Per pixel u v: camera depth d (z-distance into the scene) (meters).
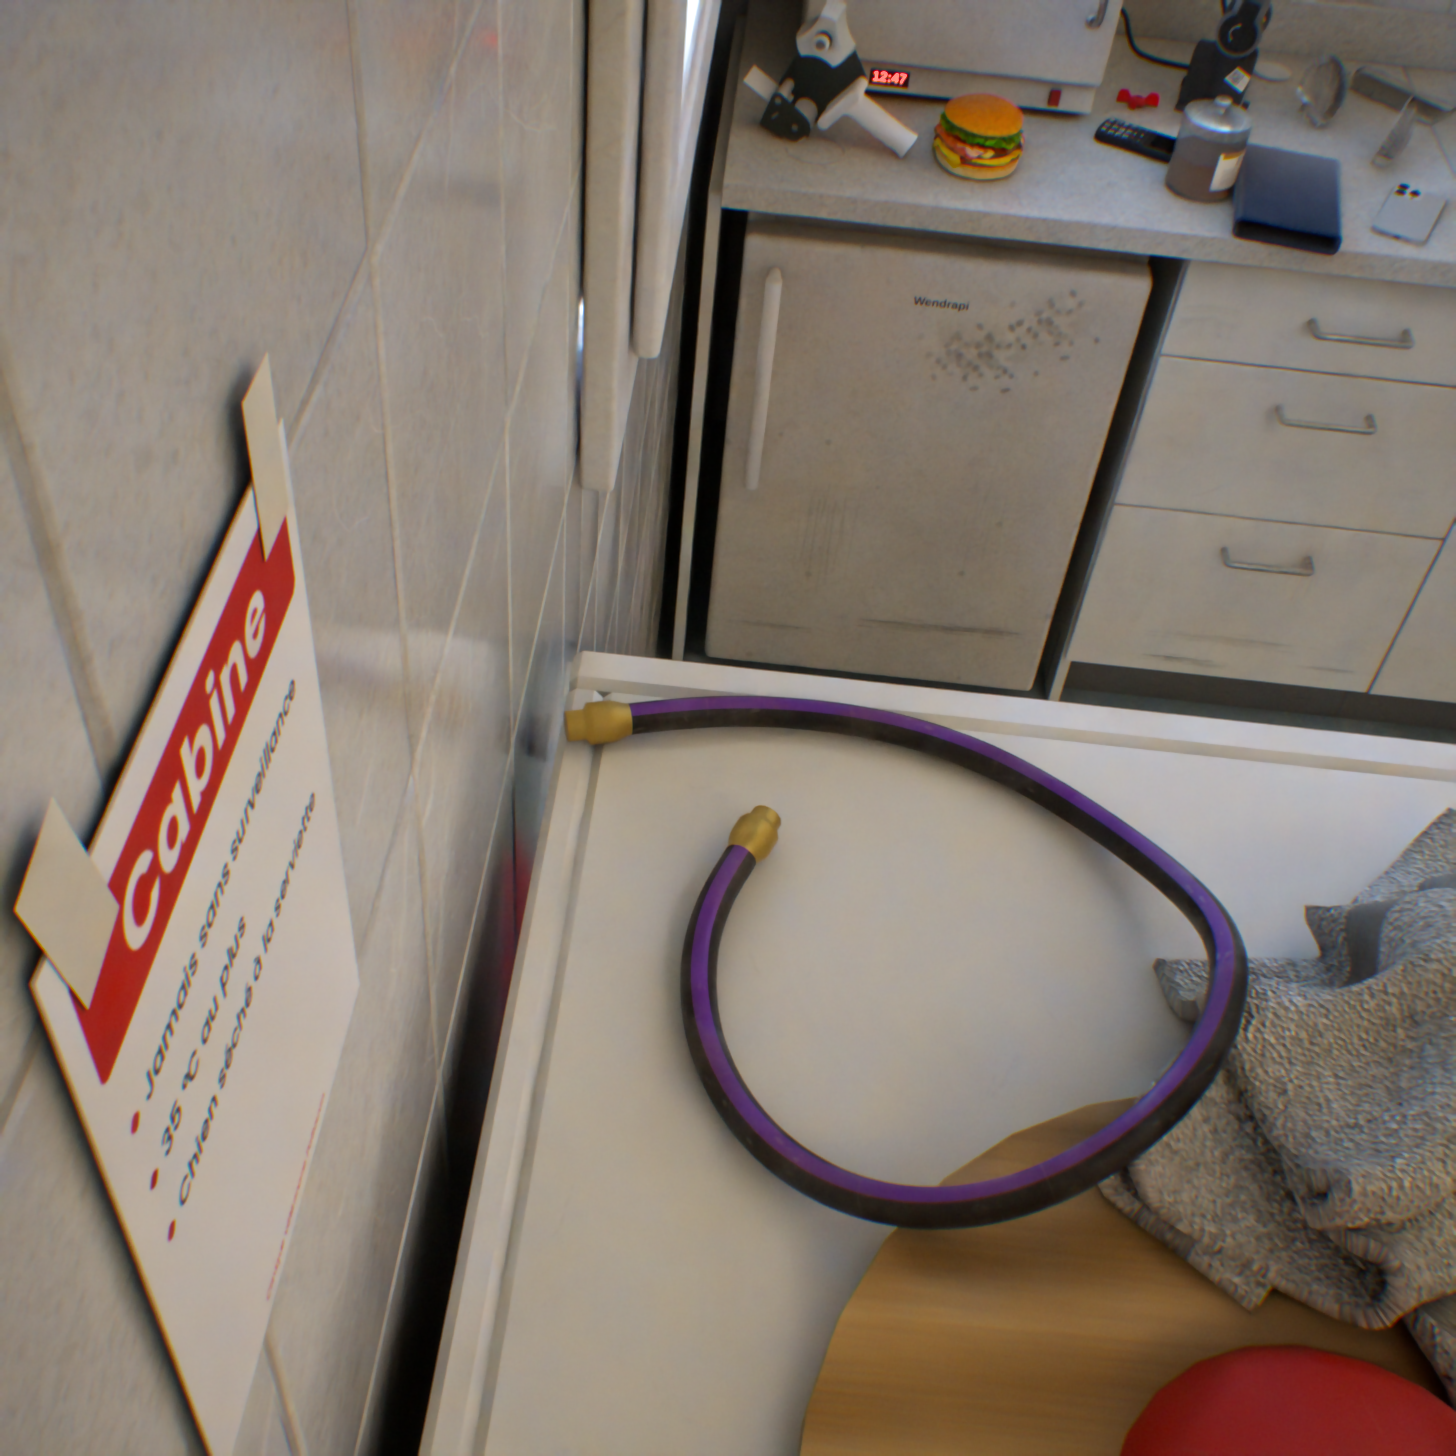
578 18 0.816
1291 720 2.823
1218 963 0.727
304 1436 0.513
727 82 2.401
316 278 0.384
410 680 0.556
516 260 0.696
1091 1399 0.637
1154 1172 0.681
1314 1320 0.667
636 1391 0.644
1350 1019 0.711
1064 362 2.300
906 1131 0.732
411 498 0.524
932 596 2.622
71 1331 0.295
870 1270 0.667
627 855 0.828
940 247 2.216
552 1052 0.746
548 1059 0.745
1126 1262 0.678
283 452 0.360
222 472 0.330
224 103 0.307
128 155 0.264
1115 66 2.455
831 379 2.347
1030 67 2.244
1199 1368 0.643
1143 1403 0.638
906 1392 0.634
